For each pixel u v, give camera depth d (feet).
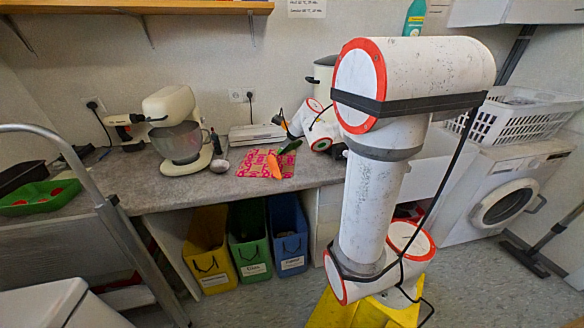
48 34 2.736
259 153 3.330
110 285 3.312
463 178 3.917
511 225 4.912
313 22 3.347
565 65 3.746
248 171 2.872
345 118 0.881
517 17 3.001
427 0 3.549
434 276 4.214
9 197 2.263
